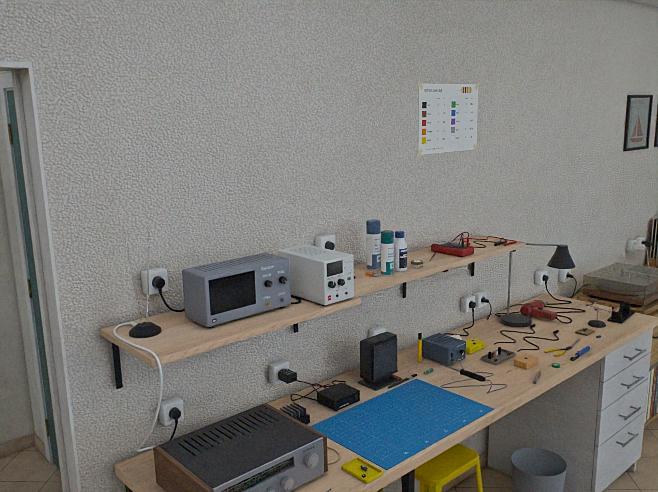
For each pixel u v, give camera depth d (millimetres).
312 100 2280
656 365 3641
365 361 2431
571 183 3649
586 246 3891
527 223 3390
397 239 2408
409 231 2748
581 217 3792
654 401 3683
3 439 3632
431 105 2721
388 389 2426
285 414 1981
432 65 2689
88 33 1724
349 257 2048
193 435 1865
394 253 2413
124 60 1801
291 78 2203
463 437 2115
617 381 2970
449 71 2770
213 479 1641
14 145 3160
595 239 3959
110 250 1856
